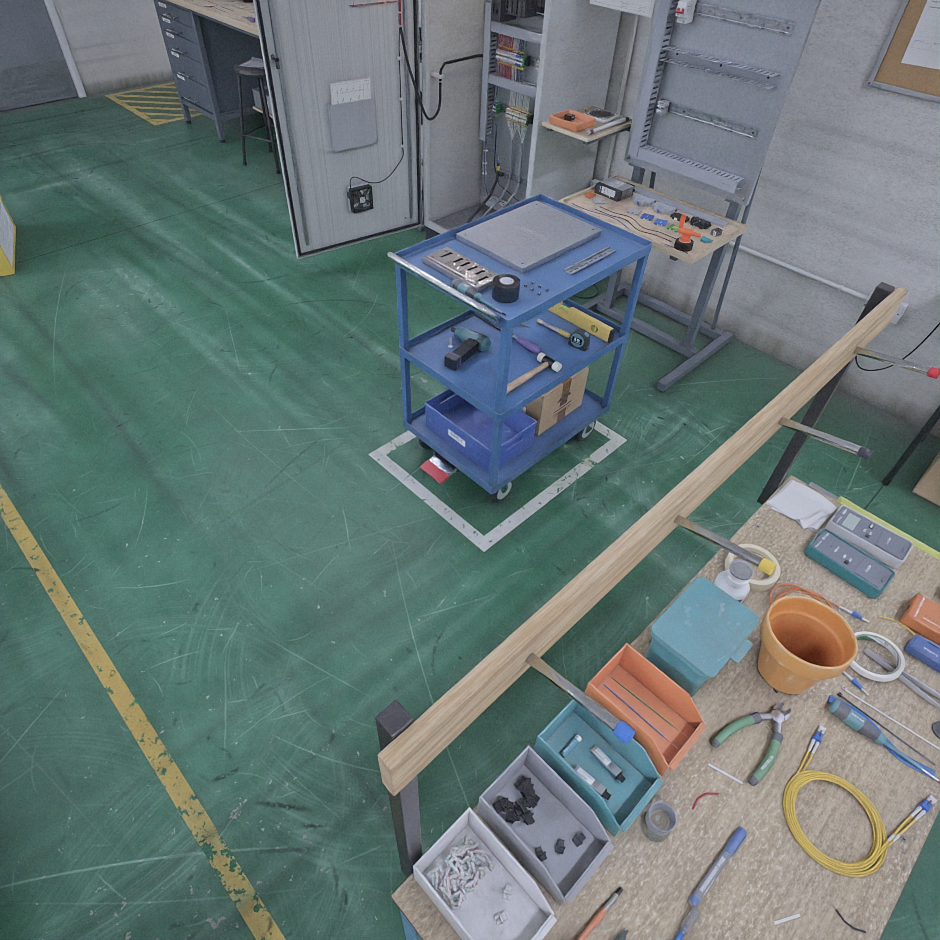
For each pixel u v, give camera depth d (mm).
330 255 3732
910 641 1169
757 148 2405
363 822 1669
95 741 1789
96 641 1998
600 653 2025
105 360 2981
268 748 1791
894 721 1079
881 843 942
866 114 2415
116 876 1569
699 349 3195
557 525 2381
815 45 2425
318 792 1716
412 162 3527
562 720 1037
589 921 873
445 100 3432
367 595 2146
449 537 2326
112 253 3668
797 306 2960
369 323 3260
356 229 3589
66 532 2287
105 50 5438
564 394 2451
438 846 881
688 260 2401
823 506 1406
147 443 2611
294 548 2270
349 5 2847
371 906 1543
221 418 2730
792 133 2626
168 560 2218
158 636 2017
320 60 2943
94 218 3958
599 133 2660
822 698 1105
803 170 2664
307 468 2543
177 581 2160
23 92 5209
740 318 3197
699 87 2448
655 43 2426
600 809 932
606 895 894
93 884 1556
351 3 2870
